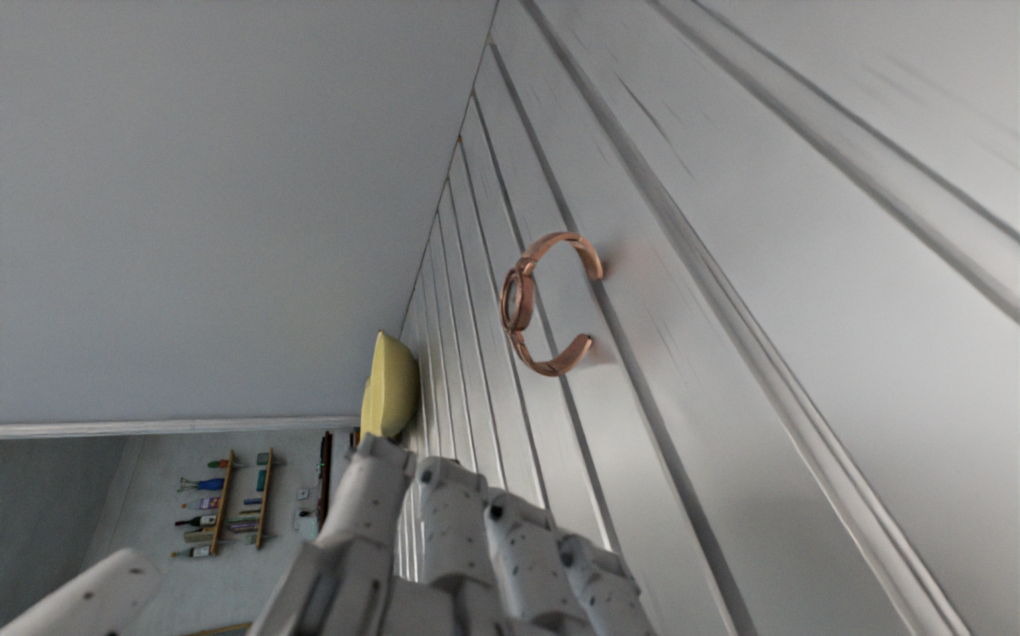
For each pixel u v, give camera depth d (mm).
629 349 192
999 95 84
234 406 819
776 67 140
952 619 93
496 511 106
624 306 185
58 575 2664
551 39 285
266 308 622
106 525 3152
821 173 113
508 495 108
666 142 168
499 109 352
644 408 172
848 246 106
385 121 439
